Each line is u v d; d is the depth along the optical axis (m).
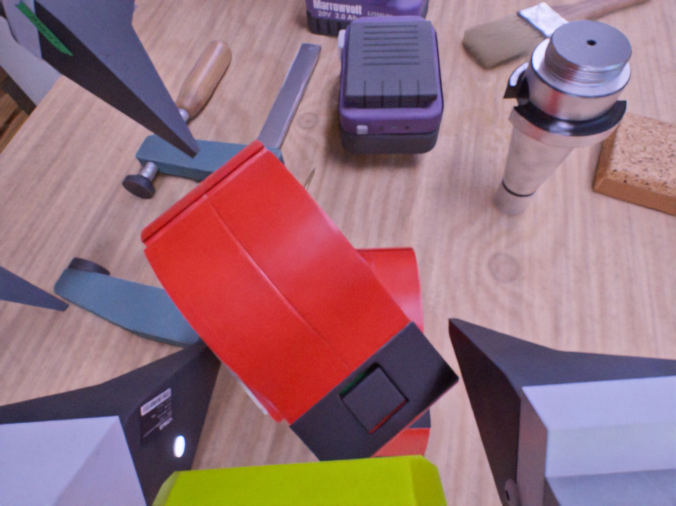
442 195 0.329
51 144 0.377
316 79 0.400
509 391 0.086
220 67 0.394
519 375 0.086
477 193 0.328
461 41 0.408
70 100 0.404
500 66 0.390
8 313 0.300
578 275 0.291
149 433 0.091
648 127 0.313
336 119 0.374
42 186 0.354
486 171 0.338
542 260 0.298
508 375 0.087
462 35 0.420
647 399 0.073
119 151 0.369
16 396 0.271
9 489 0.066
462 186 0.332
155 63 0.424
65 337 0.289
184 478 0.050
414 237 0.312
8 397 0.271
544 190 0.326
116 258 0.317
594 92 0.203
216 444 0.251
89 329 0.291
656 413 0.070
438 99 0.293
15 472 0.070
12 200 0.349
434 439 0.247
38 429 0.079
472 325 0.128
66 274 0.289
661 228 0.306
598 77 0.199
